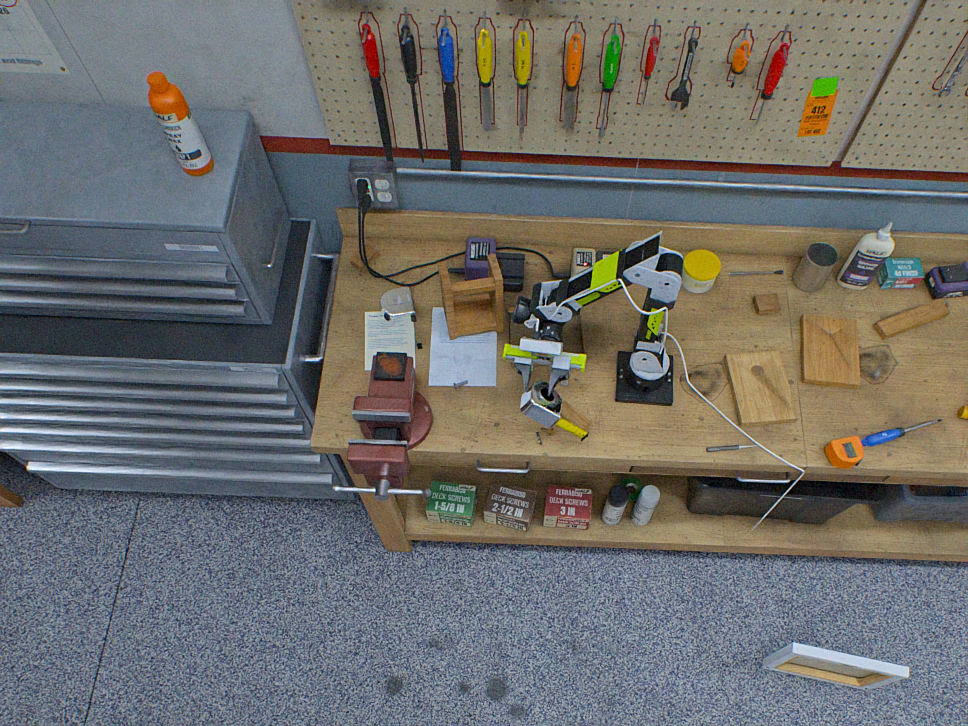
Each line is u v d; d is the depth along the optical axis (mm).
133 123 1569
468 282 1696
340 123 1627
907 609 2551
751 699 2428
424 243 1959
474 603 2527
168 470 2308
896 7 1350
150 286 1637
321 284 1986
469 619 2507
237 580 2540
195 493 2510
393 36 1436
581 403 1791
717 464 1749
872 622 2531
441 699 2407
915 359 1857
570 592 2549
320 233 1958
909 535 2436
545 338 1608
